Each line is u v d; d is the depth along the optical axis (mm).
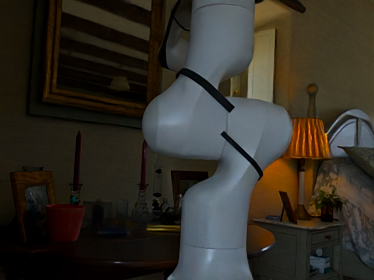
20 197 1024
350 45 3494
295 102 2778
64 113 1466
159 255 965
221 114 596
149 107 610
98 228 1213
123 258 916
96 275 1103
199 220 592
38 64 1395
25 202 1047
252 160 597
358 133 3341
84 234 1189
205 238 586
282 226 2194
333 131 2983
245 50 615
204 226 588
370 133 3573
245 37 615
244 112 605
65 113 1469
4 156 1338
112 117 1621
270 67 2780
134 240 1134
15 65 1366
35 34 1388
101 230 1179
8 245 990
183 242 615
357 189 2544
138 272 1211
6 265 1254
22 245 997
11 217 1354
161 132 587
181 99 593
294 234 2137
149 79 1755
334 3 3257
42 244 1021
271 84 2766
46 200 1199
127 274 1181
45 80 1386
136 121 1712
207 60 603
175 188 1569
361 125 3415
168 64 1119
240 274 578
